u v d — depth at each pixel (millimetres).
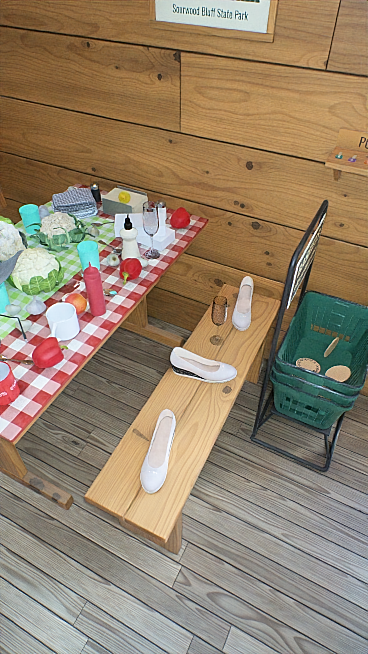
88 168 2029
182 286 2234
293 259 1279
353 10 1214
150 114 1706
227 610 1481
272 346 1532
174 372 1630
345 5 1215
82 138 1935
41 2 1624
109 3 1511
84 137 1926
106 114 1799
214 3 1350
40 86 1864
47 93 1870
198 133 1662
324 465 1846
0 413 1168
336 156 1387
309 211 1652
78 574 1557
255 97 1482
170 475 1352
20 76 1880
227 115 1566
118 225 1675
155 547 1623
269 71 1411
